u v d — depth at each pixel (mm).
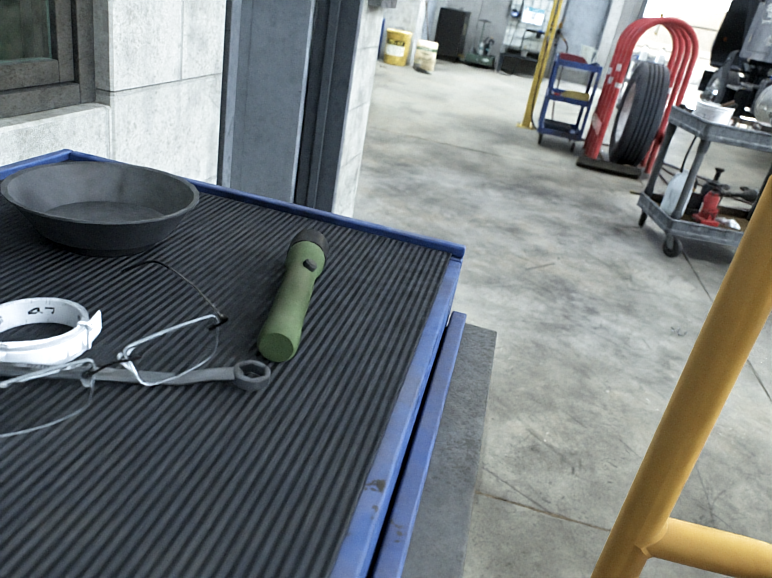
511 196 4657
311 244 515
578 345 2684
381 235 648
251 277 511
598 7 13720
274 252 564
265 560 271
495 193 4655
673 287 3519
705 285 3640
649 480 1139
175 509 287
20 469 292
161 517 282
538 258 3564
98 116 885
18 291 431
